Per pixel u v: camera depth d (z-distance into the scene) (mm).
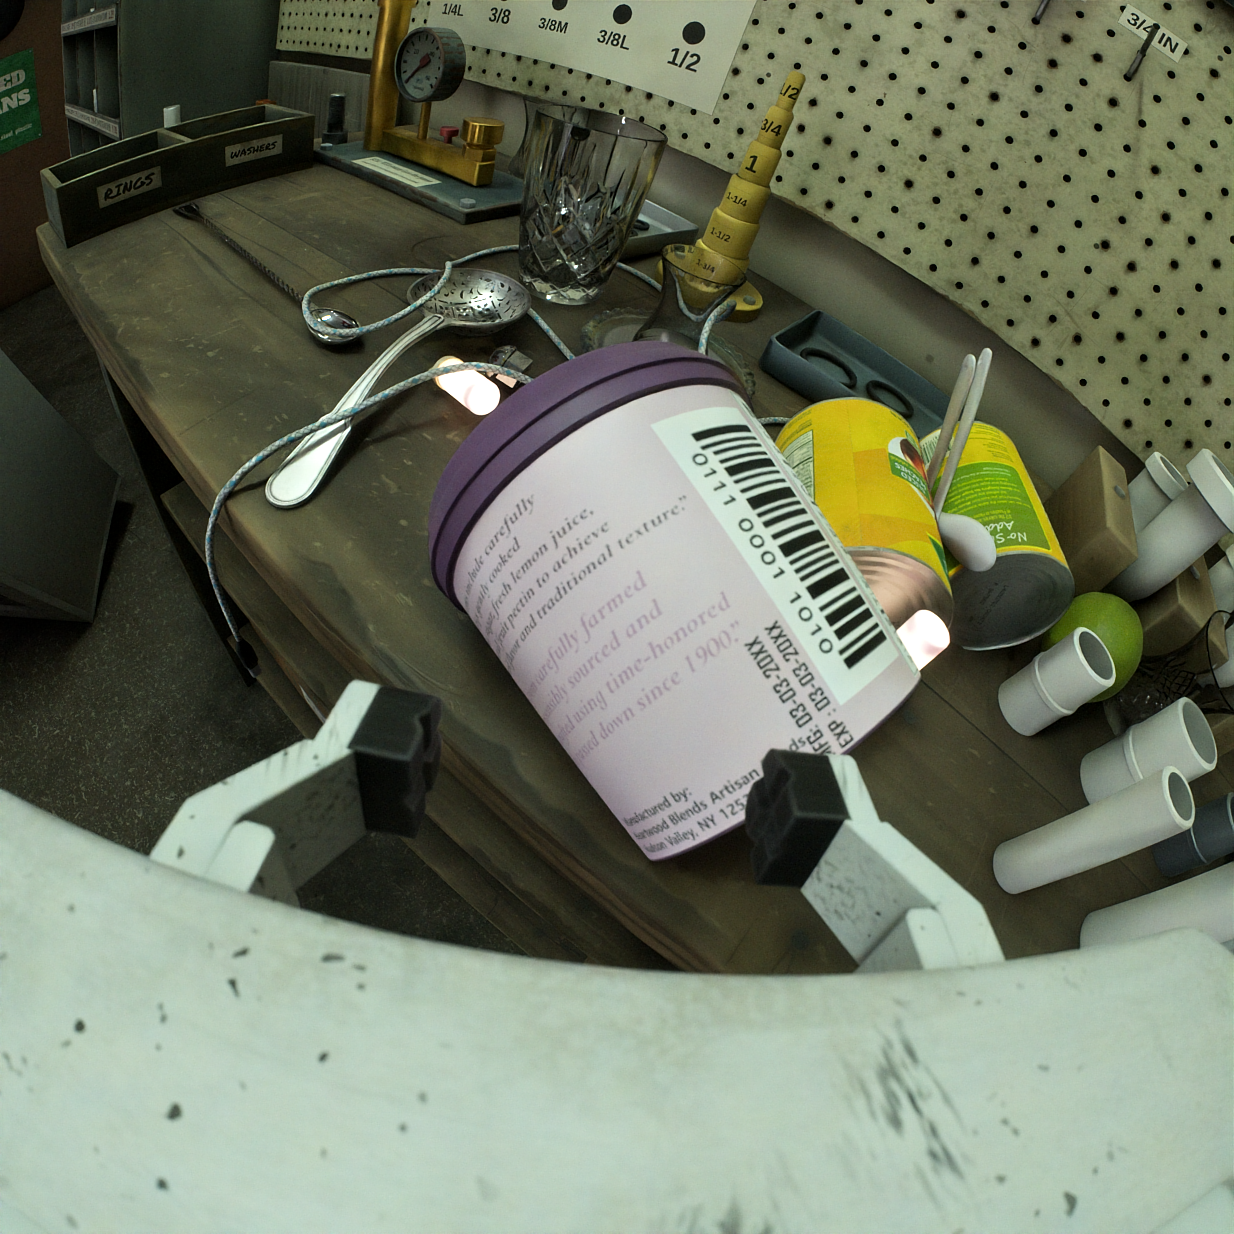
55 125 1047
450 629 212
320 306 302
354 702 83
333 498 229
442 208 408
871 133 350
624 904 184
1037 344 380
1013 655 297
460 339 313
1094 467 340
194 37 466
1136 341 321
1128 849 159
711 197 482
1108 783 242
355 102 573
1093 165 265
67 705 872
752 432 150
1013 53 244
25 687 848
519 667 152
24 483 695
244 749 972
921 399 424
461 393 251
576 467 132
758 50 347
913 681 136
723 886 186
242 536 223
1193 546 249
